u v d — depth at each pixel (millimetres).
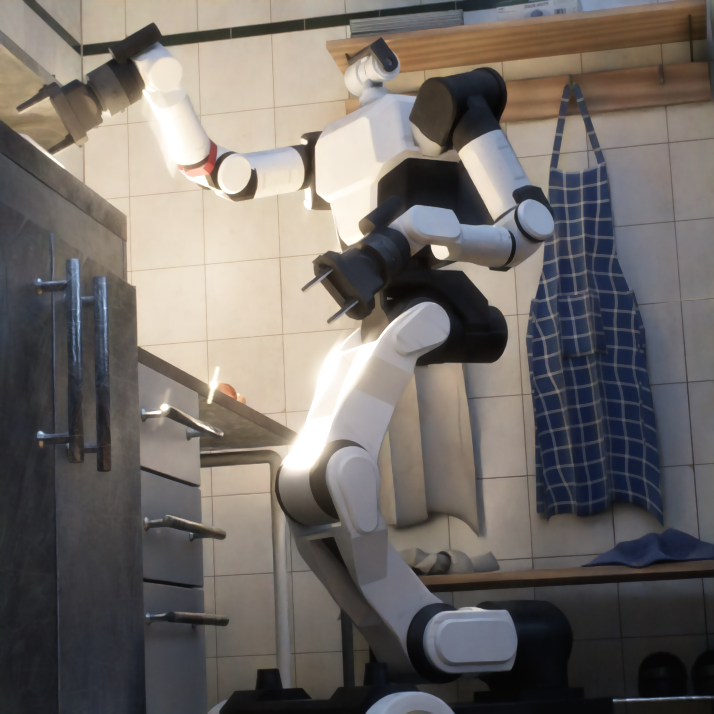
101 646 2236
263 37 4594
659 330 4263
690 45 4279
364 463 3088
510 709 3022
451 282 3316
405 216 2926
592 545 4212
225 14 4626
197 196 4559
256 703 3129
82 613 2177
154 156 4601
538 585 4095
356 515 3060
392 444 4290
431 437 4285
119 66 3154
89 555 2220
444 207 3278
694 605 4142
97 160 4632
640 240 4308
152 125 4617
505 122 4408
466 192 3329
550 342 4261
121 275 2494
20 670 1969
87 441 2243
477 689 4212
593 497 4204
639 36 4301
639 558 3861
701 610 4137
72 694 2122
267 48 4586
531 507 4256
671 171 4320
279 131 4543
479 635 3167
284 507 3164
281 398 4426
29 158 2173
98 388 2172
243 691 3211
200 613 2756
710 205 4287
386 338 3188
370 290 2838
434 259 3354
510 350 4329
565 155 4380
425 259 3312
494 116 3178
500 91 3208
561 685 3292
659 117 4348
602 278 4249
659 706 4121
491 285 4365
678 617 4145
